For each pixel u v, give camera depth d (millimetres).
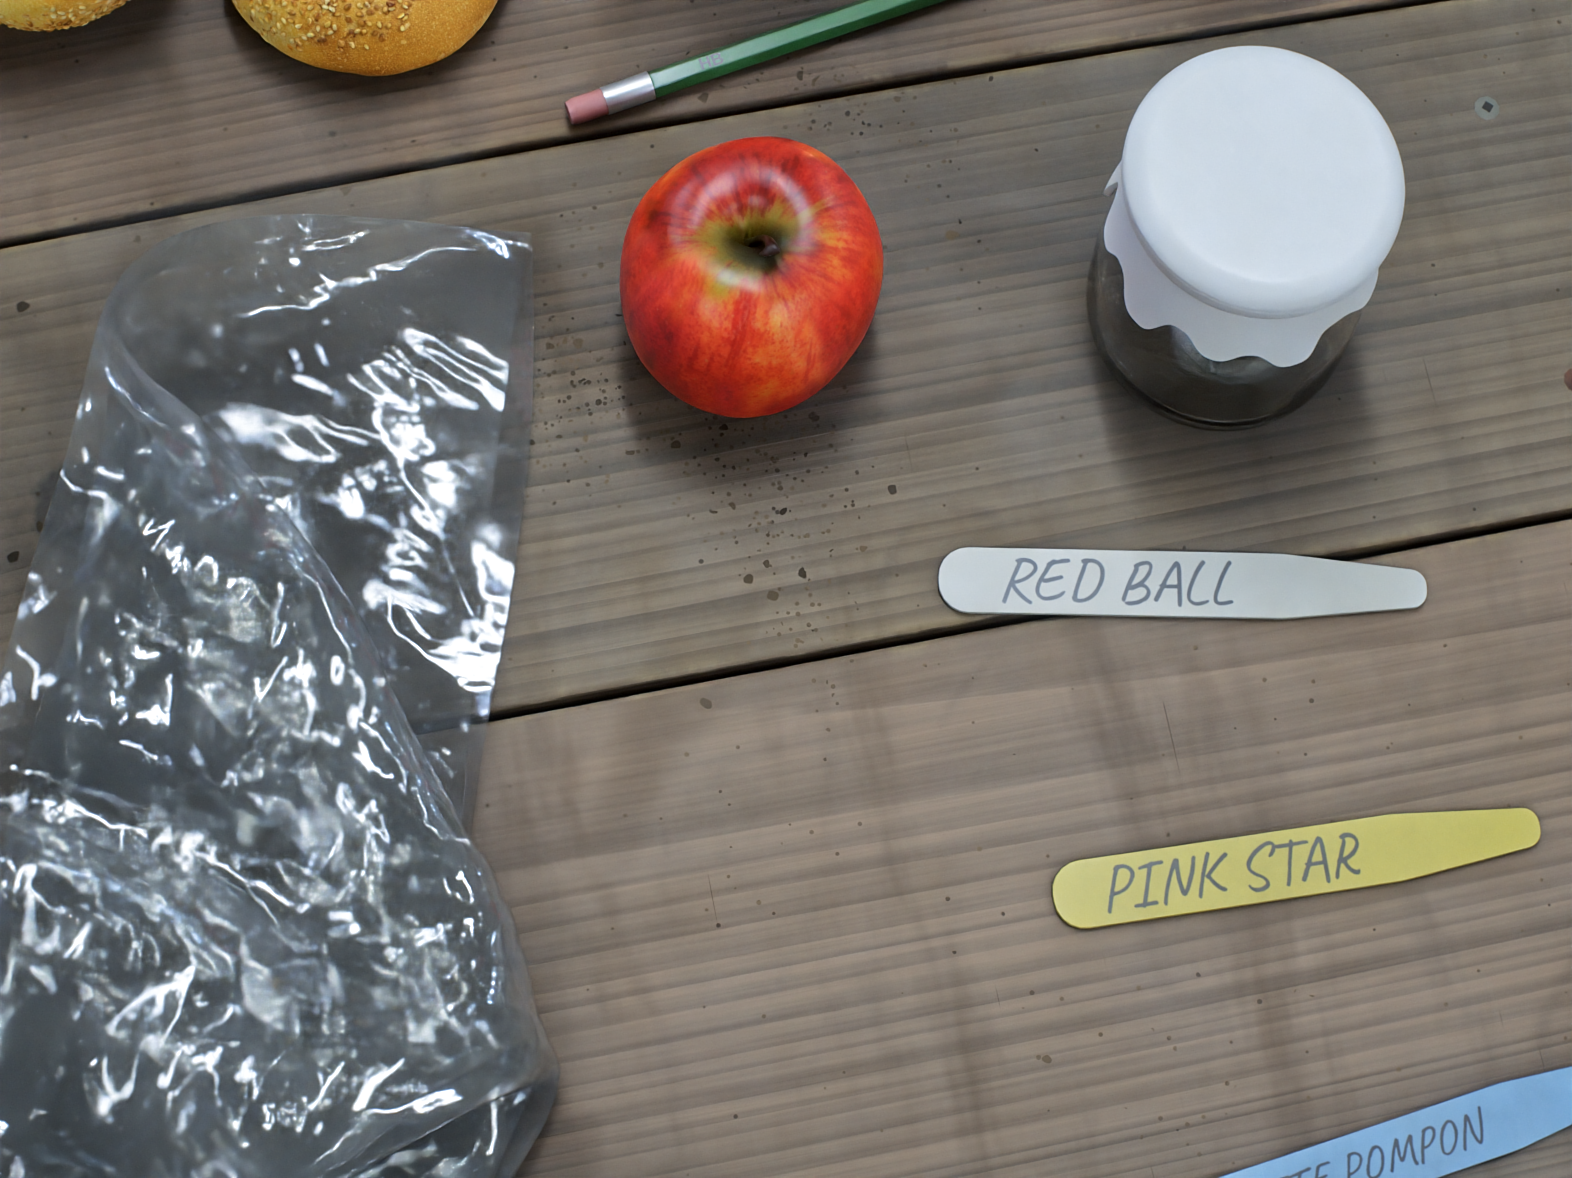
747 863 785
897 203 837
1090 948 780
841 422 819
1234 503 815
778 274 766
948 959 779
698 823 788
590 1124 766
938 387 822
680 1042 772
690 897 783
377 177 843
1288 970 780
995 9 855
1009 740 796
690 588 806
